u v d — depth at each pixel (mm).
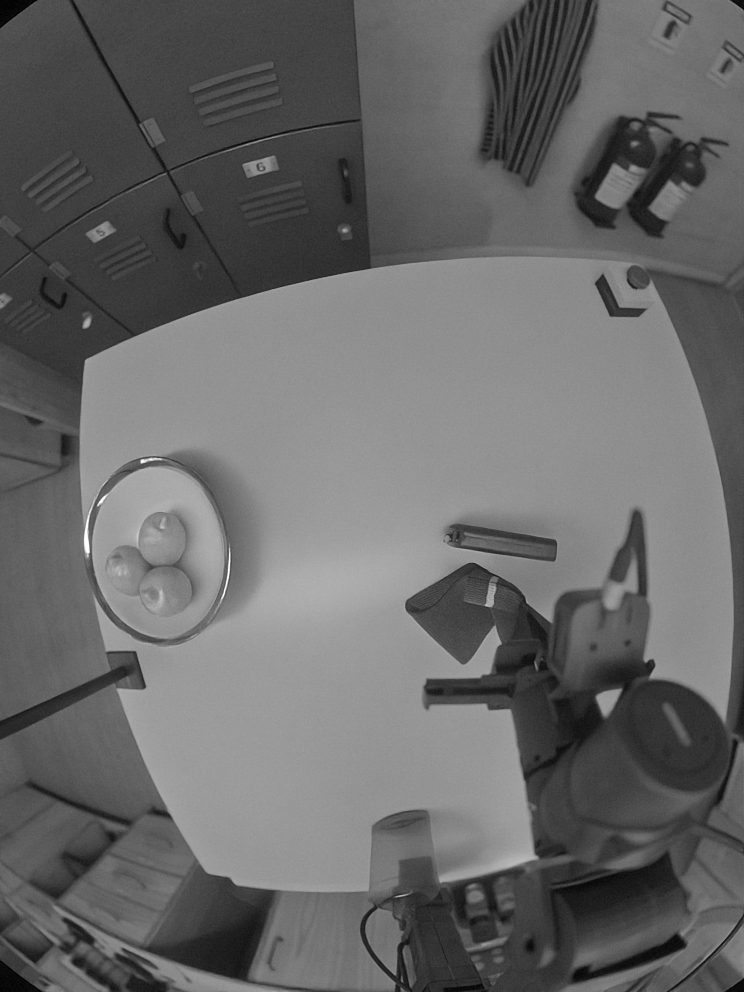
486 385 461
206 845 392
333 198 498
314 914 574
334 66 238
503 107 527
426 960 148
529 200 949
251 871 386
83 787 1076
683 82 269
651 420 456
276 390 464
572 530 442
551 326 470
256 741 418
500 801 403
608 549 439
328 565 441
